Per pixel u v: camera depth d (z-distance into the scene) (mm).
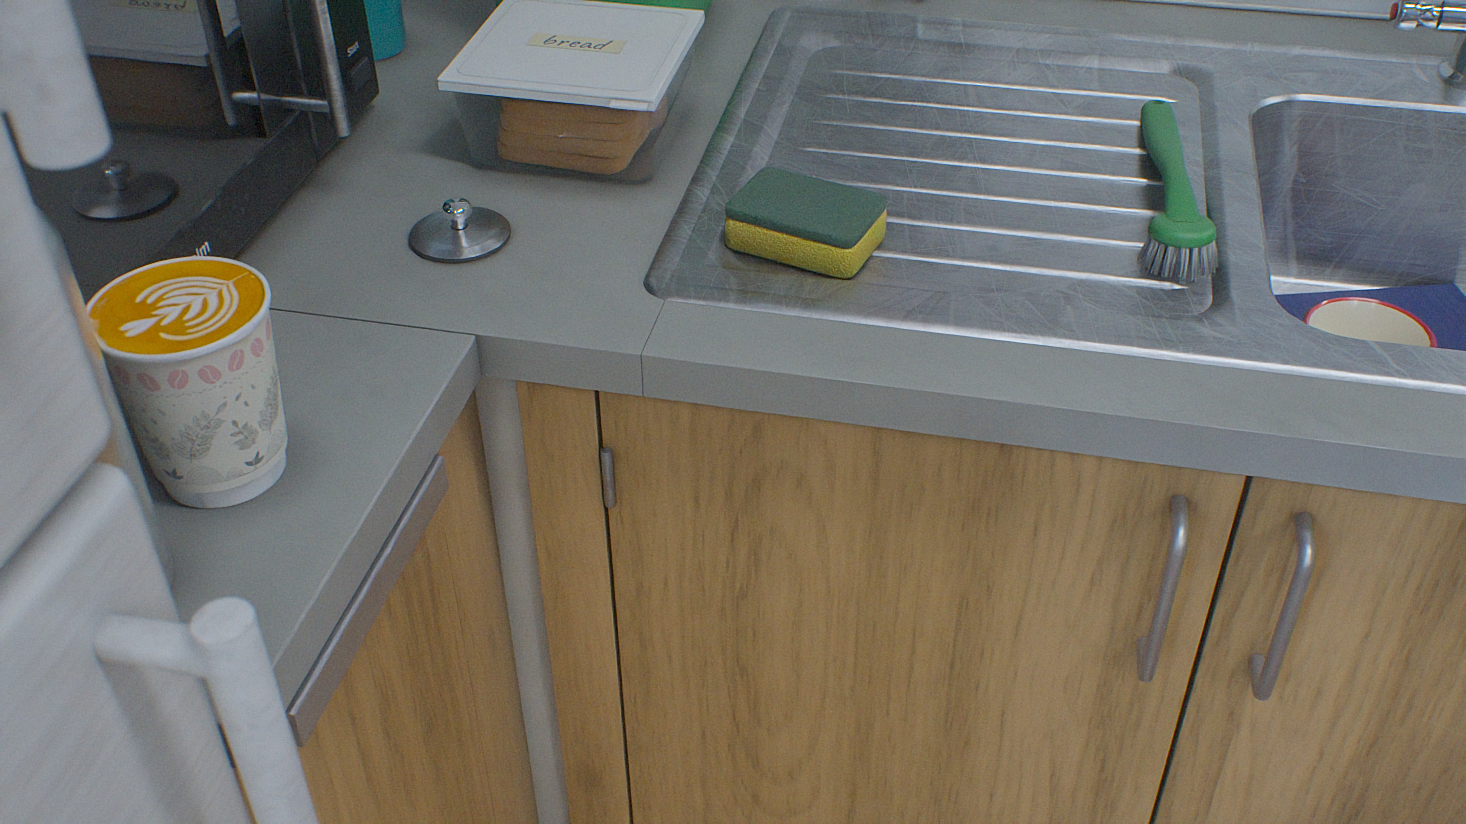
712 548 1011
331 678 751
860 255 952
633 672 1111
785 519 980
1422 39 1232
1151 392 854
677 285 936
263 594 727
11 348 463
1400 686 956
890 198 1038
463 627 1028
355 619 771
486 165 1068
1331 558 903
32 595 492
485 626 1076
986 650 1016
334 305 926
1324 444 821
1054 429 854
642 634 1082
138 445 818
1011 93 1166
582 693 1140
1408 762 997
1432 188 1167
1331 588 918
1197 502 898
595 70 1020
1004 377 866
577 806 1234
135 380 713
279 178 988
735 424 937
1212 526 907
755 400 888
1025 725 1055
